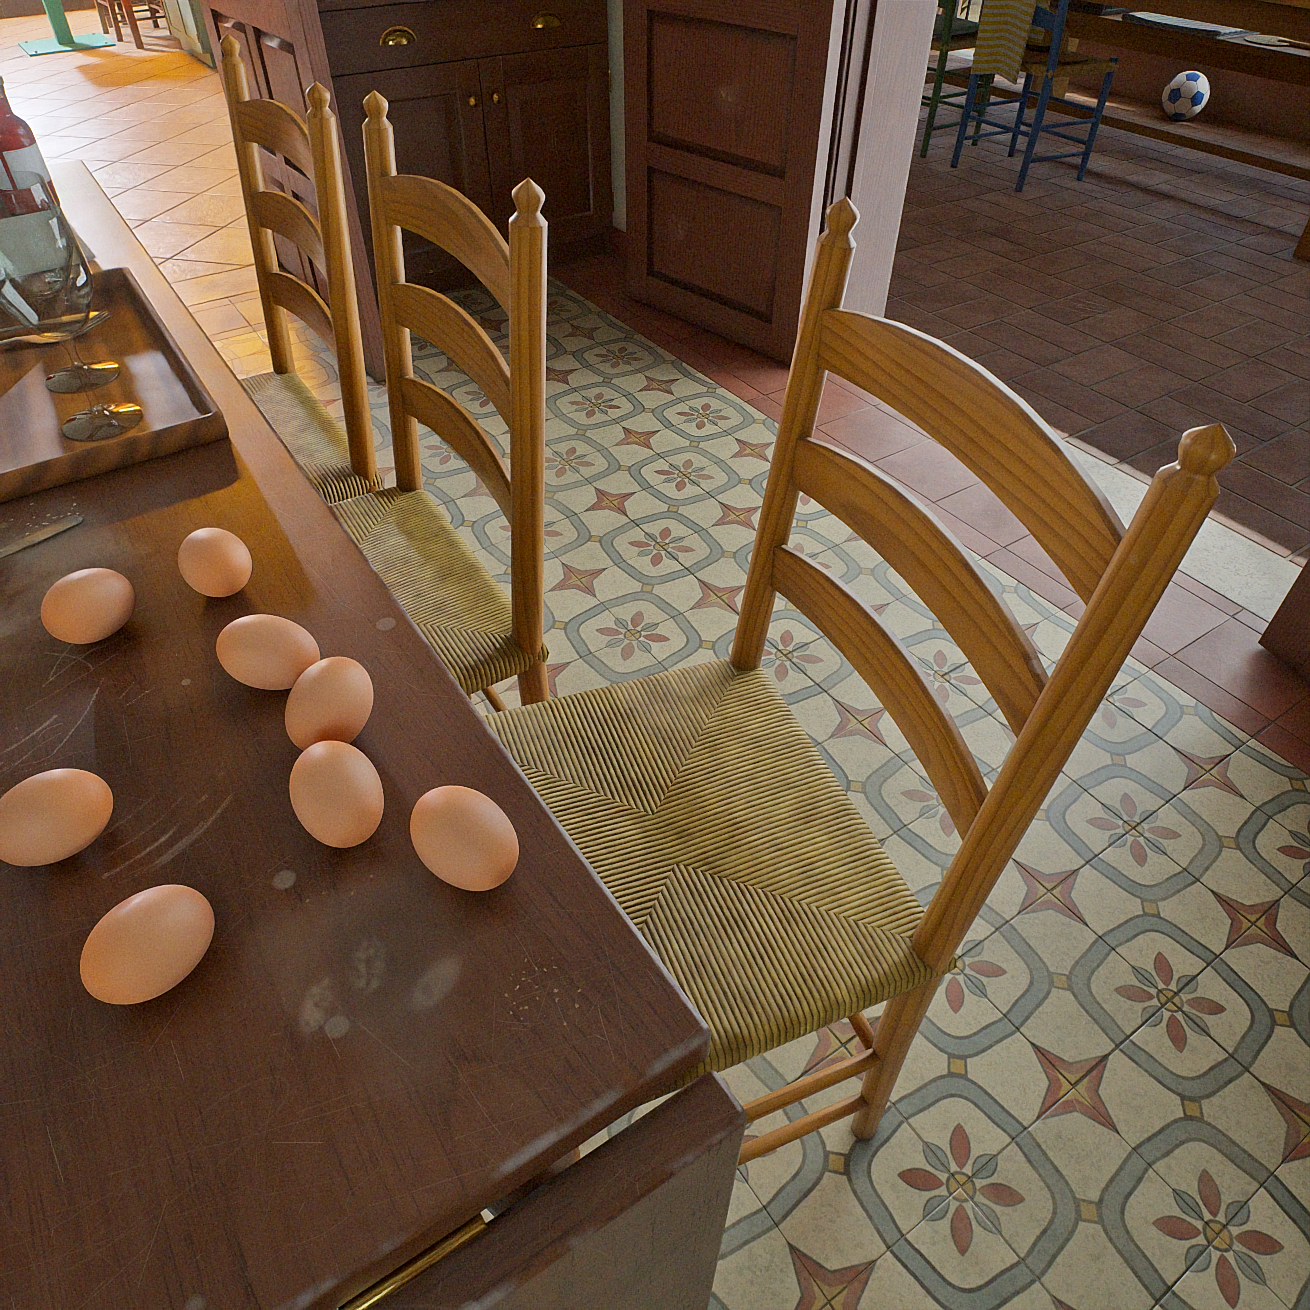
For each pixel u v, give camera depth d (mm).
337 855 452
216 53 2427
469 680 1012
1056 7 4393
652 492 2058
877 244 2411
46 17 6948
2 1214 334
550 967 410
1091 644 532
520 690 1094
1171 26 3979
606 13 2624
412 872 445
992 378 607
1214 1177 1034
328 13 2247
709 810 875
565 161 2820
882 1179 1036
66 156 4056
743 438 2232
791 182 2214
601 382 2442
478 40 2477
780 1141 957
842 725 1546
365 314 2301
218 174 3825
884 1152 1057
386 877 443
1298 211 3561
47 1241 328
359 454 1278
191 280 2967
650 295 2767
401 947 416
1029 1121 1081
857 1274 967
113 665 550
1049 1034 1159
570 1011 395
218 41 2372
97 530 652
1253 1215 1005
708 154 2376
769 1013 725
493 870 416
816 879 816
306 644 519
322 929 423
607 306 2807
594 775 904
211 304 2823
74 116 4596
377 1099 367
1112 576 509
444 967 409
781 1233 997
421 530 1198
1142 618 513
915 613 1758
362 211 2571
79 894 435
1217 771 1474
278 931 422
